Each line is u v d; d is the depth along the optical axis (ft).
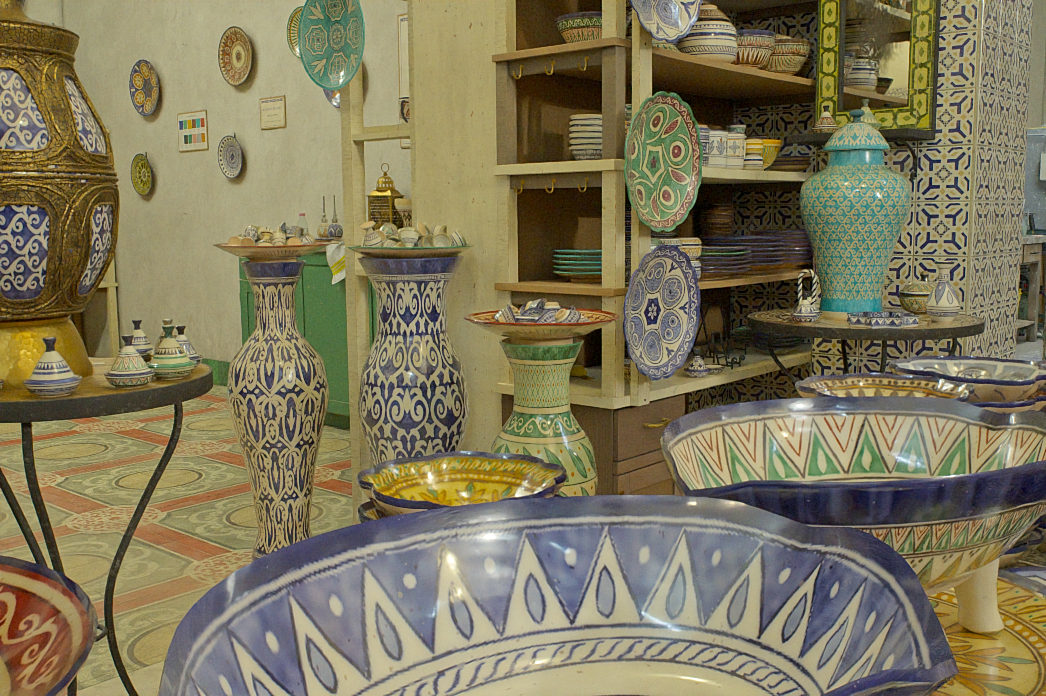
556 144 9.116
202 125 19.764
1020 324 25.031
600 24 8.126
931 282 8.914
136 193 21.687
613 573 1.239
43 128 4.364
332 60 9.796
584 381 8.841
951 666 0.839
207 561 9.892
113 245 4.802
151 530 10.893
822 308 8.727
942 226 9.410
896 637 0.951
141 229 21.706
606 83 7.737
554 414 7.283
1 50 4.332
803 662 1.098
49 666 1.304
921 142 9.452
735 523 1.237
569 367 7.322
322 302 15.821
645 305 7.905
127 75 21.432
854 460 1.923
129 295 22.329
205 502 11.948
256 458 9.376
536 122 8.893
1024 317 27.103
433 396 8.308
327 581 1.065
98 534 10.766
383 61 16.281
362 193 9.999
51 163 4.367
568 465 7.181
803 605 1.142
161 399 4.474
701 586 1.221
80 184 4.486
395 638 1.099
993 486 1.386
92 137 4.602
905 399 1.950
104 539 10.596
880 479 1.906
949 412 1.917
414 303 8.332
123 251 22.301
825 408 1.954
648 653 1.192
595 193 9.593
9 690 1.317
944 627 1.764
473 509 1.212
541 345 7.113
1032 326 25.834
